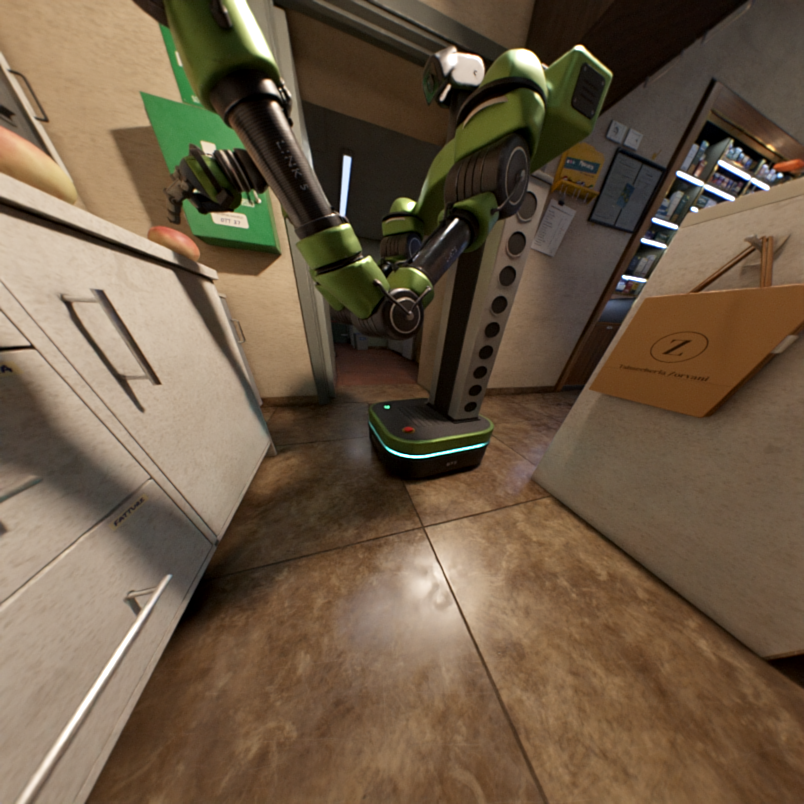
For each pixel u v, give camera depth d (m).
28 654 0.197
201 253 0.989
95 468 0.266
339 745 0.303
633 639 0.426
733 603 0.433
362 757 0.296
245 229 0.898
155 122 0.708
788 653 0.383
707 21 0.680
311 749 0.299
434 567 0.536
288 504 0.698
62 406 0.241
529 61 0.297
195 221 0.848
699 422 0.449
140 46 0.696
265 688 0.347
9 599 0.192
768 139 1.426
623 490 0.587
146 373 0.313
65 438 0.241
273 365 1.341
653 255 1.728
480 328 0.677
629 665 0.392
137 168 0.819
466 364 0.754
